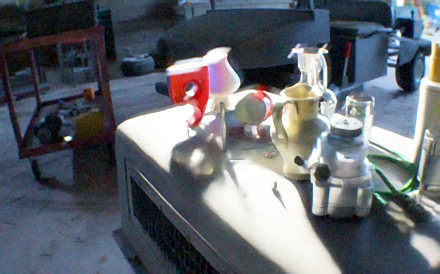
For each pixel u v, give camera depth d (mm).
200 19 2422
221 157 603
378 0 2637
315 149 423
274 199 468
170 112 861
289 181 510
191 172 562
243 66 1757
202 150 636
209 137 691
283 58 1815
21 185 1825
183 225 543
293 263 352
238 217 441
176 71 690
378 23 2512
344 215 403
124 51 4844
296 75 1952
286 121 487
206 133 712
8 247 1281
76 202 1646
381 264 323
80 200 1664
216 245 458
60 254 1263
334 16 2937
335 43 2434
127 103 3273
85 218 1513
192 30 2155
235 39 1764
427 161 399
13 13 5956
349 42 2287
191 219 513
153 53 5020
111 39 6524
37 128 1831
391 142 605
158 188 614
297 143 467
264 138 668
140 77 4369
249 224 425
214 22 2162
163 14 4884
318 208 410
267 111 714
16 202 1644
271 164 565
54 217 1518
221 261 453
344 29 2328
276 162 571
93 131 1942
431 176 415
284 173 526
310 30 1867
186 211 524
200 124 764
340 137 404
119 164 826
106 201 1648
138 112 2977
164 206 602
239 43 1741
